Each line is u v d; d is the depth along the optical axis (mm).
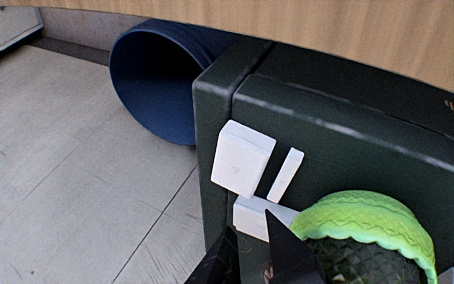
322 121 186
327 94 211
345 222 160
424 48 97
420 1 87
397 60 106
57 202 624
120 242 567
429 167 167
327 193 226
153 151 756
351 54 114
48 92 939
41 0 172
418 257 140
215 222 345
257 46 257
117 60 649
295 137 203
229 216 320
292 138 204
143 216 616
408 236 148
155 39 747
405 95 217
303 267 95
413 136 178
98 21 1064
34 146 748
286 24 118
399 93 219
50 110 866
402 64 106
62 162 713
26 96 921
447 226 189
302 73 230
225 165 227
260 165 209
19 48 1211
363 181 201
